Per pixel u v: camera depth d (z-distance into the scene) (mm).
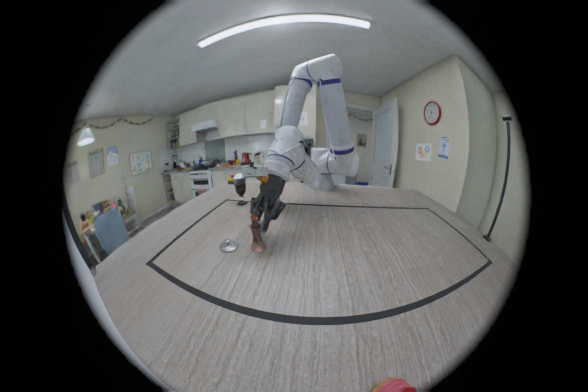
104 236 366
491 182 478
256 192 944
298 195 897
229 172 2190
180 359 64
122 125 991
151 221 1925
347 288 277
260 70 1387
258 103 1985
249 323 190
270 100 1954
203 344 118
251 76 1530
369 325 175
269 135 2468
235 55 934
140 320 84
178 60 640
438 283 207
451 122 621
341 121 669
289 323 199
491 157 403
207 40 523
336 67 472
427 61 521
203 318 173
